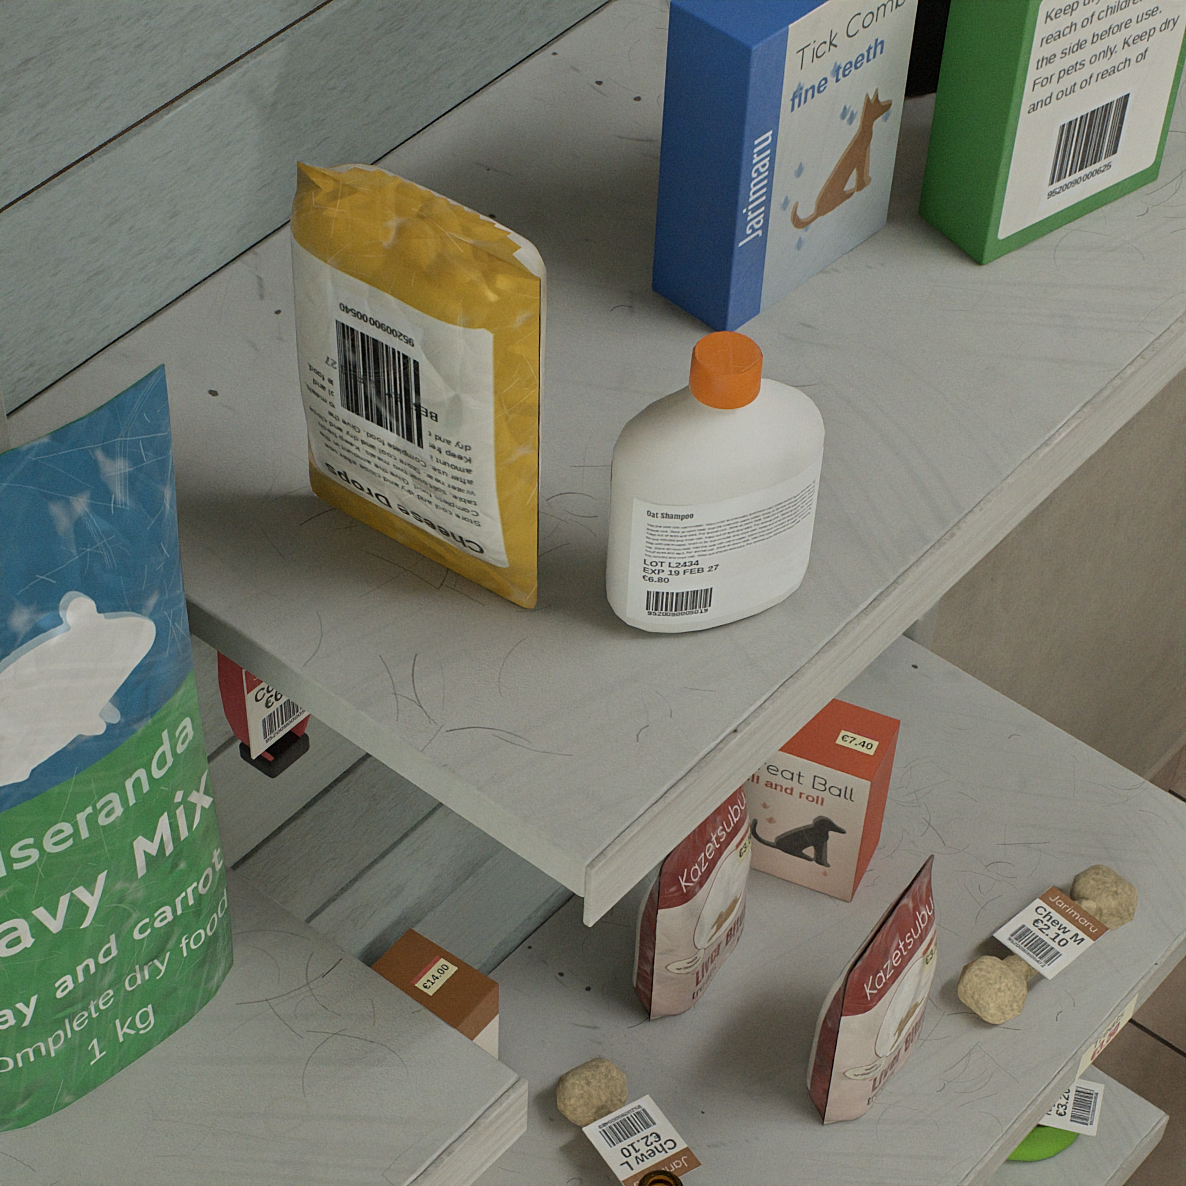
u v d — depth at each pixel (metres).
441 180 1.300
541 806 1.066
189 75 1.169
